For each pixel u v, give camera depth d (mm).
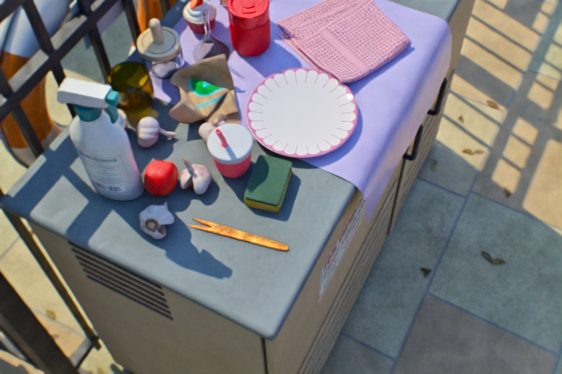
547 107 2625
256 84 1454
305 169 1340
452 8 1586
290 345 1403
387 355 2103
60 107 2598
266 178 1290
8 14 1183
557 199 2407
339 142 1349
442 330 2146
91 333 1950
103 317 1694
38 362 1767
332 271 1526
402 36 1495
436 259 2276
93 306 1657
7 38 1334
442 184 2433
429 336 2136
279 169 1301
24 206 1290
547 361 2103
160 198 1301
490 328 2153
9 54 1338
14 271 2240
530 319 2171
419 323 2157
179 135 1381
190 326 1409
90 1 1398
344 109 1401
